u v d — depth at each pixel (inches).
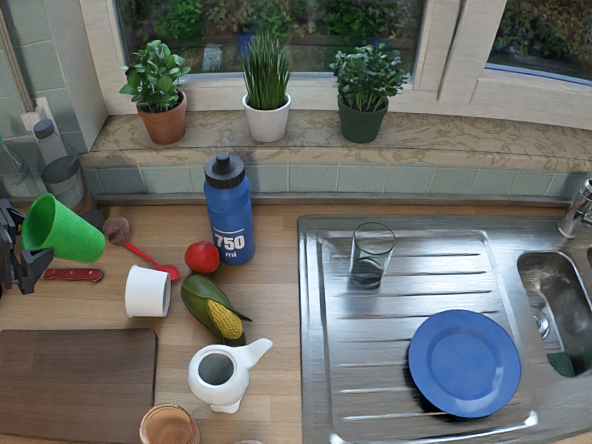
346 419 24.00
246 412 24.14
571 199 35.61
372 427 23.68
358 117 29.89
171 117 29.82
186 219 34.30
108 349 25.82
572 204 31.73
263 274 30.85
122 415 22.97
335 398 24.94
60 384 23.91
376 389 25.20
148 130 31.07
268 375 25.77
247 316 28.54
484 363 25.98
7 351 25.04
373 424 23.81
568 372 28.67
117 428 22.39
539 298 34.93
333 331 28.03
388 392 25.16
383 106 30.98
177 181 34.34
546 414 23.25
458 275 31.09
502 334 26.86
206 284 27.51
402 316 28.69
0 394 22.87
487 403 23.71
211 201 26.66
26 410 22.42
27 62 25.13
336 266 31.58
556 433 22.23
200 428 23.36
